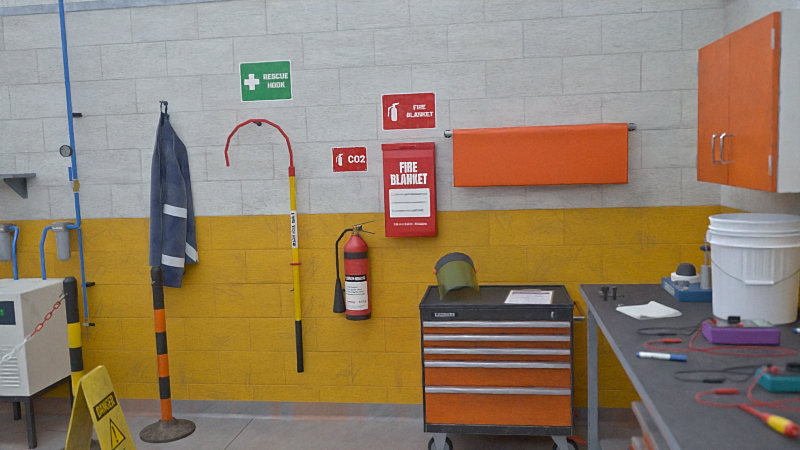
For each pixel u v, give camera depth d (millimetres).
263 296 3933
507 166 3562
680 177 3549
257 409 4011
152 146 3931
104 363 4117
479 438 3618
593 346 3065
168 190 3828
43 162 4035
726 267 2374
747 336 2085
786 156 2116
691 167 3536
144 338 4064
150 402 4102
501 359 3240
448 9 3622
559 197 3645
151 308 4037
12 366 3613
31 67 3983
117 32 3889
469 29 3618
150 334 4056
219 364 4015
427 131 3705
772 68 2099
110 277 4053
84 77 3944
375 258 3818
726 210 3450
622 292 2905
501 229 3705
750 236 2292
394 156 3653
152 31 3860
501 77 3621
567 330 3182
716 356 1990
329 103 3763
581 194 3627
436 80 3670
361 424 3859
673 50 3489
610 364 3700
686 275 2849
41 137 4021
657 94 3522
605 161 3492
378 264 3820
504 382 3249
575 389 3740
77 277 4083
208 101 3857
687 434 1462
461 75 3649
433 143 3611
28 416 3653
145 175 3956
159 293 3737
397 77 3697
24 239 4105
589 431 3108
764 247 2276
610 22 3517
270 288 3922
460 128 3679
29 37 3966
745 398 1656
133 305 4051
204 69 3841
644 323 2386
